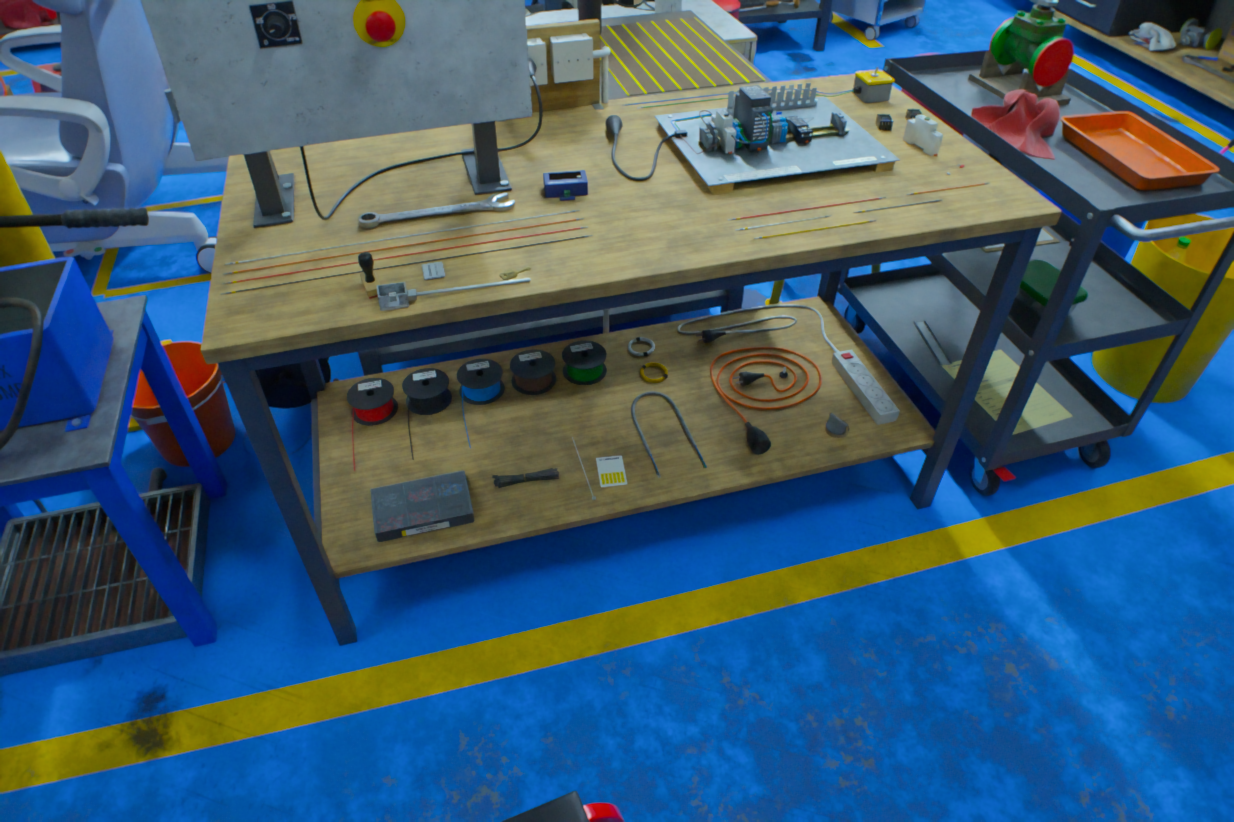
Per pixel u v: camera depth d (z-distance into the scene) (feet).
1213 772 5.138
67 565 6.387
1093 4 14.028
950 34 15.355
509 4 3.700
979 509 6.805
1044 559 6.421
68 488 4.649
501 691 5.645
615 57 7.186
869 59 14.323
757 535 6.627
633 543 6.576
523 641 5.931
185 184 11.071
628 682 5.692
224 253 4.536
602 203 4.901
